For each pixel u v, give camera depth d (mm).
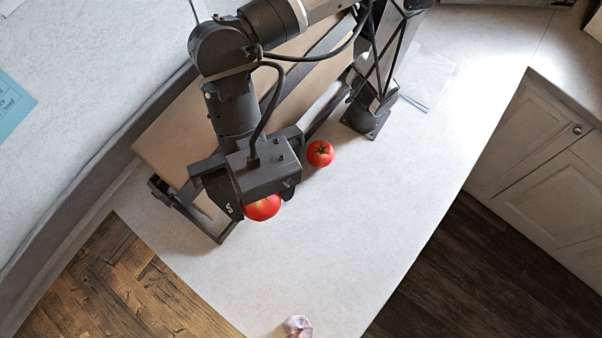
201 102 564
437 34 894
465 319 1482
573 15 952
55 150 564
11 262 574
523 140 1129
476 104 817
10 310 621
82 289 657
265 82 595
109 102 619
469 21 916
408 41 539
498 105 818
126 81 626
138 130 710
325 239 705
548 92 907
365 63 630
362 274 680
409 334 1465
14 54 396
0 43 368
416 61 854
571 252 1392
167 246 696
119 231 704
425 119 800
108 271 673
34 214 593
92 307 645
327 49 644
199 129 551
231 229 698
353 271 682
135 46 592
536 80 883
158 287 665
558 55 885
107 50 543
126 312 645
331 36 643
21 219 568
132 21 550
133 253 688
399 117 801
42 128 513
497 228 1630
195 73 759
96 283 663
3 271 567
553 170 1124
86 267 674
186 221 715
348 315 653
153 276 673
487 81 843
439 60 857
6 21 358
